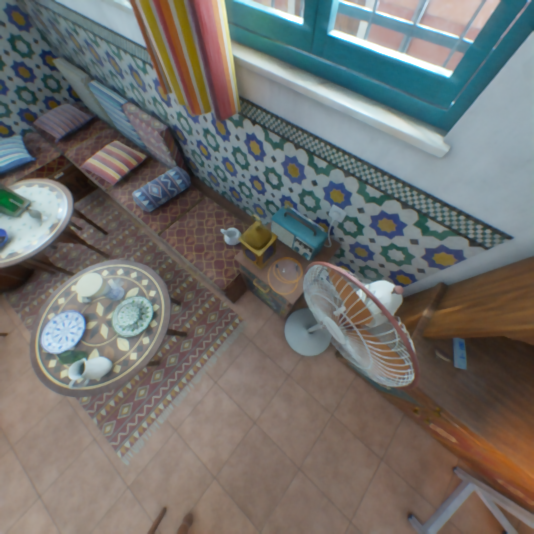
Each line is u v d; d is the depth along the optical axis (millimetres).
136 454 1358
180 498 1274
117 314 1111
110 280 1247
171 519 1238
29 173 1769
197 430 1407
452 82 493
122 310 1135
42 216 1403
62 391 1022
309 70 671
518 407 711
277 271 1104
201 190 1813
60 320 1143
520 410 708
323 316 609
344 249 1187
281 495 1278
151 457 1352
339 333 553
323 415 1437
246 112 911
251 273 1164
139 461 1344
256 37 703
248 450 1364
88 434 1401
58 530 1223
